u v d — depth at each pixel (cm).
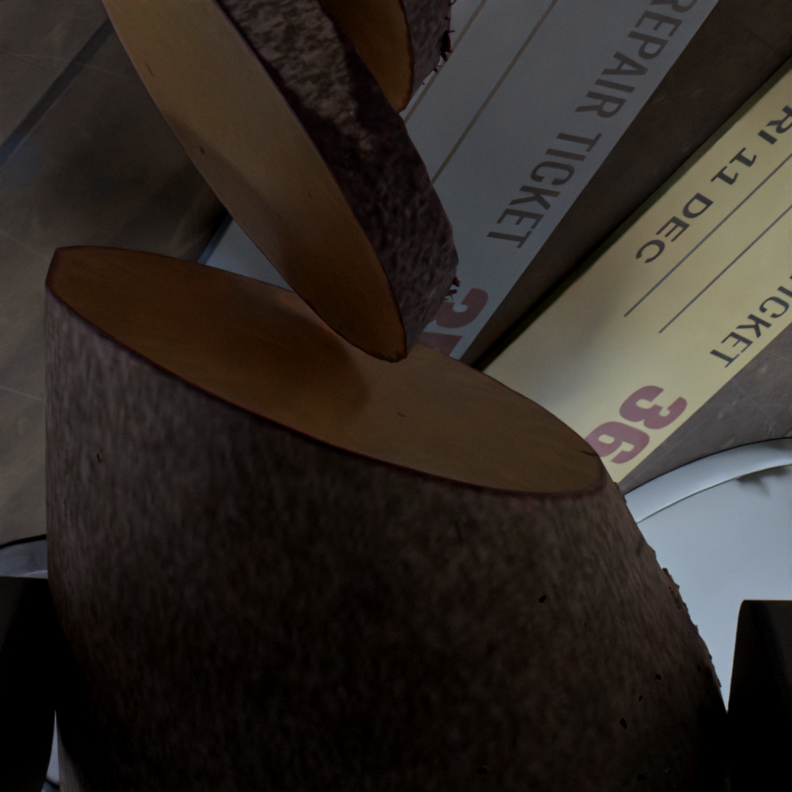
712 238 31.6
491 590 15.0
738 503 35.9
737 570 35.1
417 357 19.3
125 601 15.7
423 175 15.8
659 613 16.7
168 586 15.4
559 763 15.2
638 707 15.9
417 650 14.8
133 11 19.4
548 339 31.5
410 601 14.8
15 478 28.4
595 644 15.6
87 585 16.1
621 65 27.8
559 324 31.4
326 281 18.0
